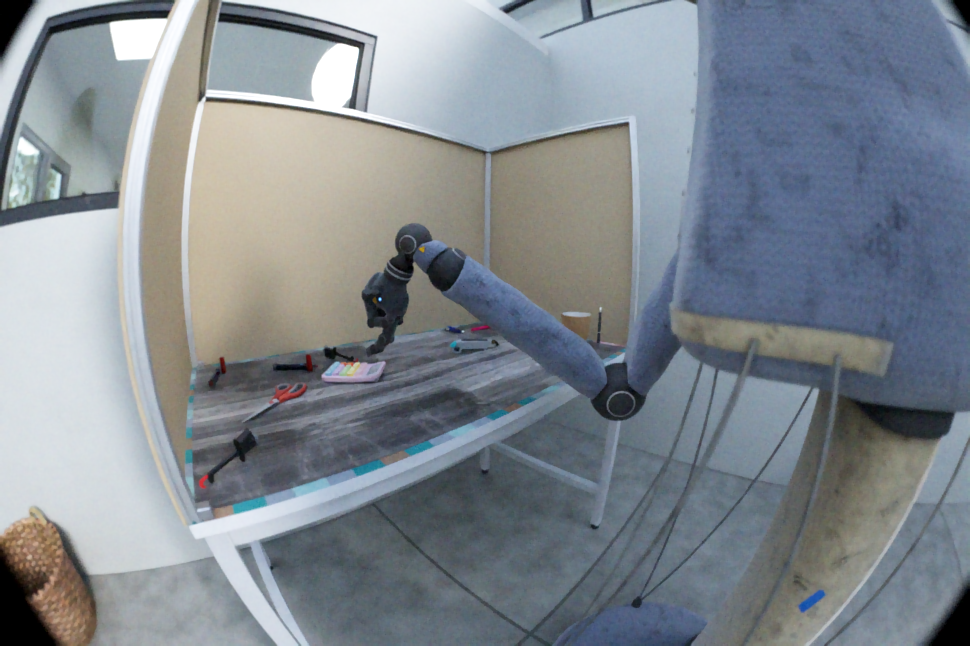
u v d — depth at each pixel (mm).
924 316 90
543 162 1290
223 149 701
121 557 429
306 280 969
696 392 1575
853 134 124
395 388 724
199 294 716
